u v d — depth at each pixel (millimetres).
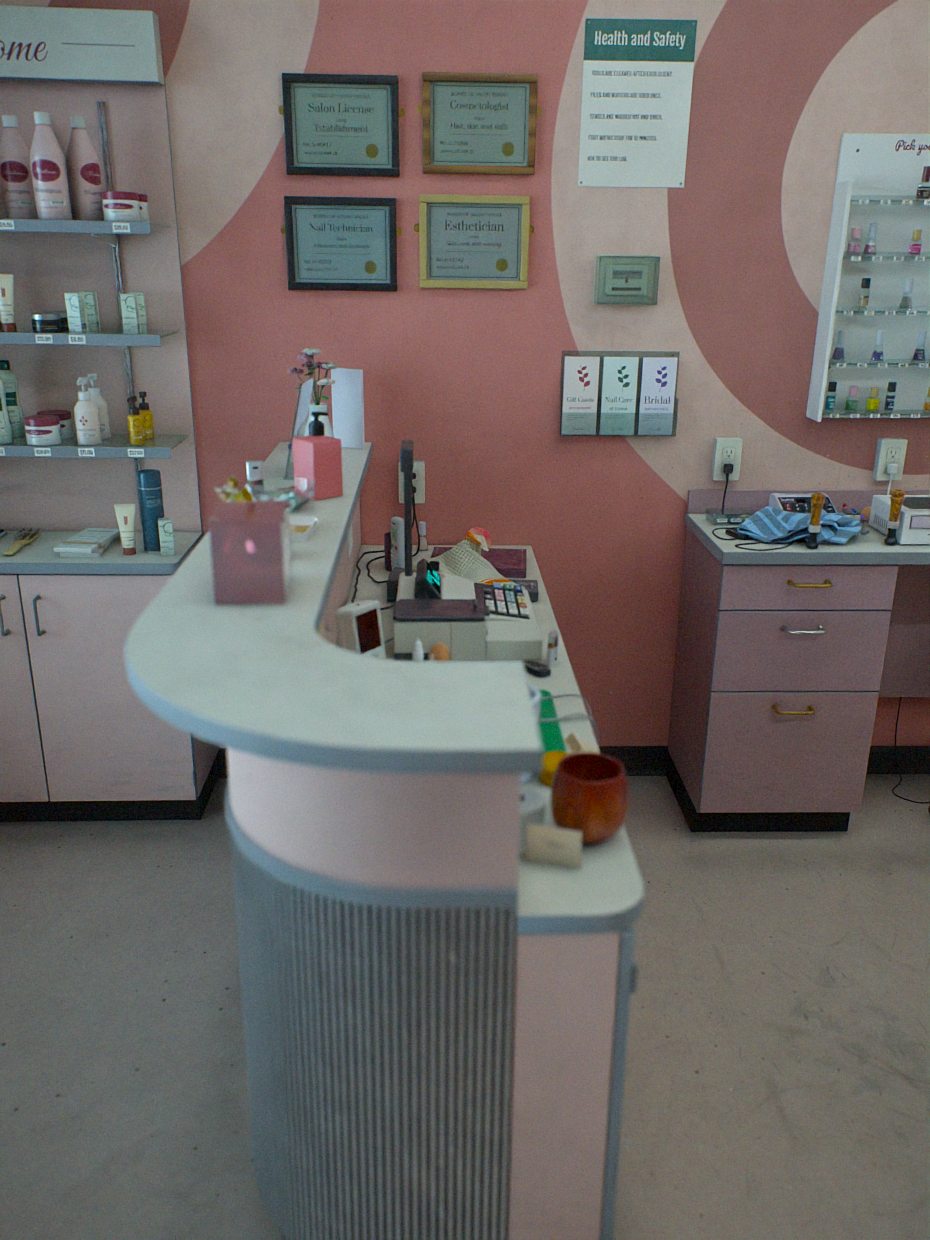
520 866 1455
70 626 2743
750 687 2776
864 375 2905
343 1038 1430
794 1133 1982
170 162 2661
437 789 1285
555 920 1351
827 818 2994
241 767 1419
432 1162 1481
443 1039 1410
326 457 2225
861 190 2742
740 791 2882
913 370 2906
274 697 1255
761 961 2455
